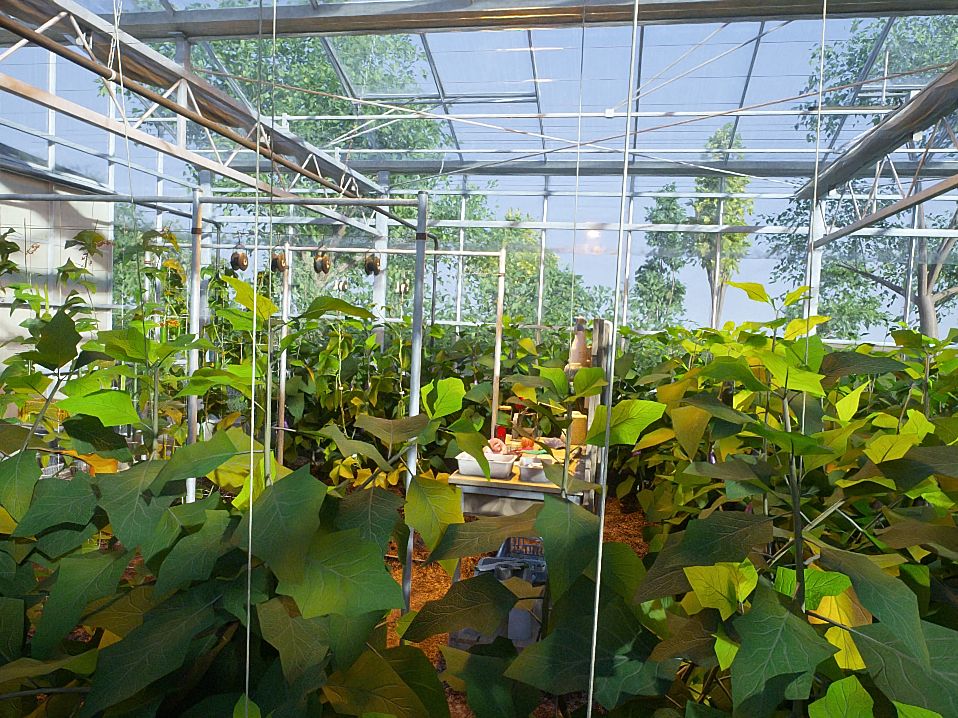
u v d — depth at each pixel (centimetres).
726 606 77.9
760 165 605.8
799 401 167.1
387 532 89.8
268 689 79.6
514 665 85.0
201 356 470.1
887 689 63.3
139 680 79.0
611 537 462.1
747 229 614.4
